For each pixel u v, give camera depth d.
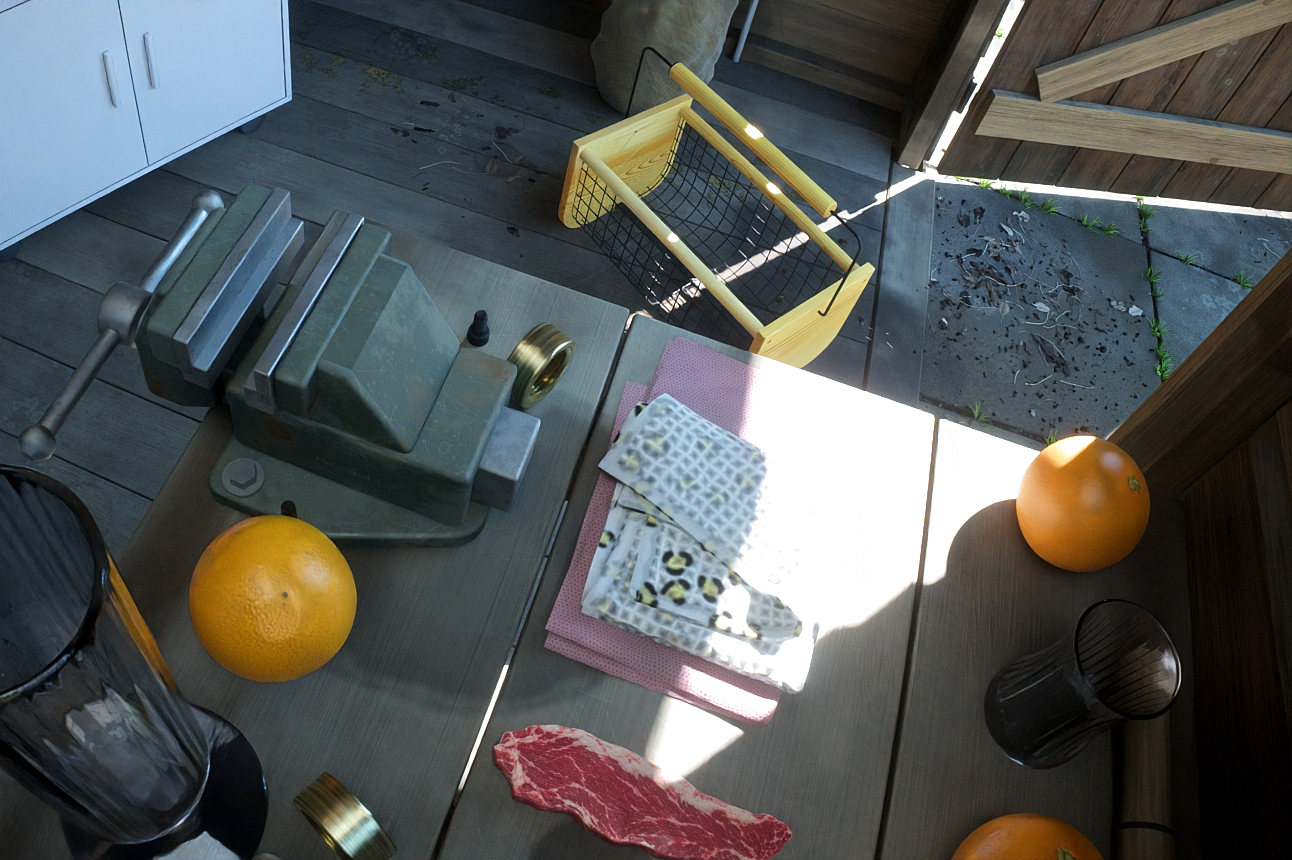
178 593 0.487
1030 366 1.729
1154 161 1.954
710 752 0.462
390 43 2.107
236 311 0.475
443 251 0.647
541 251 1.784
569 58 2.133
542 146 1.953
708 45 1.911
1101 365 1.747
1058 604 0.525
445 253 0.646
